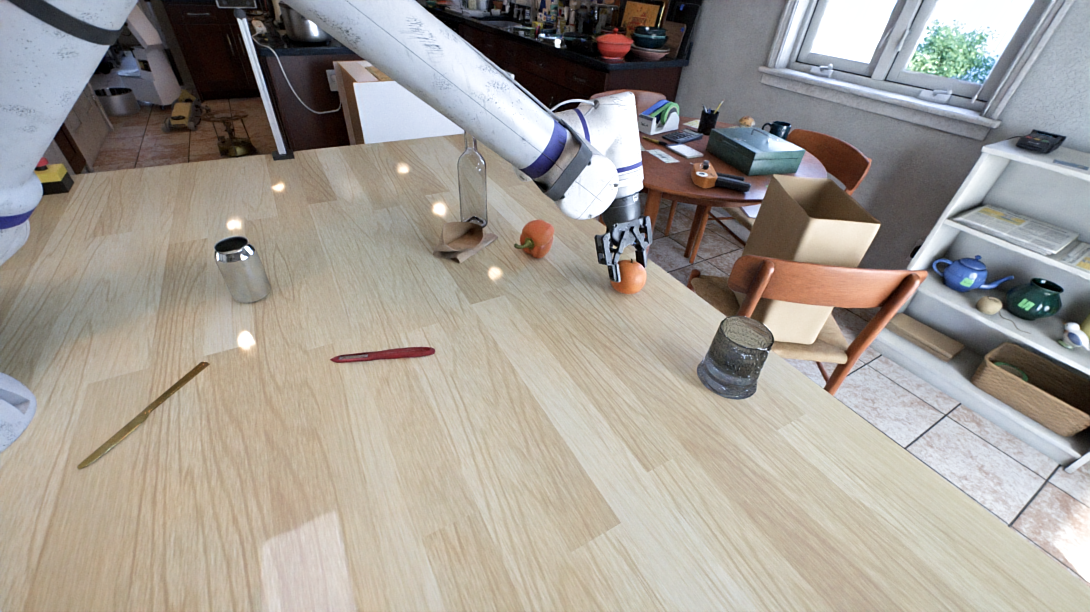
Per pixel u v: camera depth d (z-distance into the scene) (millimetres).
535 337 812
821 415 705
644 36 2752
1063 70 1587
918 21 1970
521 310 872
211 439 610
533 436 643
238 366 717
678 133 2086
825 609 488
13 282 852
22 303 807
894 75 2096
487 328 824
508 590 485
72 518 518
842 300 1240
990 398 1789
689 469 615
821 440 666
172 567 484
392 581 485
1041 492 1560
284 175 1313
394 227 1104
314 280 912
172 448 596
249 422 635
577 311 880
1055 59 1596
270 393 678
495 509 555
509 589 486
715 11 2654
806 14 2318
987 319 1710
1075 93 1578
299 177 1308
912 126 2001
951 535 562
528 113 584
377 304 862
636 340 821
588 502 569
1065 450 1622
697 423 678
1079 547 1411
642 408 696
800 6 2279
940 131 1922
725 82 2726
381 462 597
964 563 535
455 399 689
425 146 1577
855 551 539
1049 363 1789
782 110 2477
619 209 829
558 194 630
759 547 537
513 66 3612
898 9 2018
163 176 1261
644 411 691
